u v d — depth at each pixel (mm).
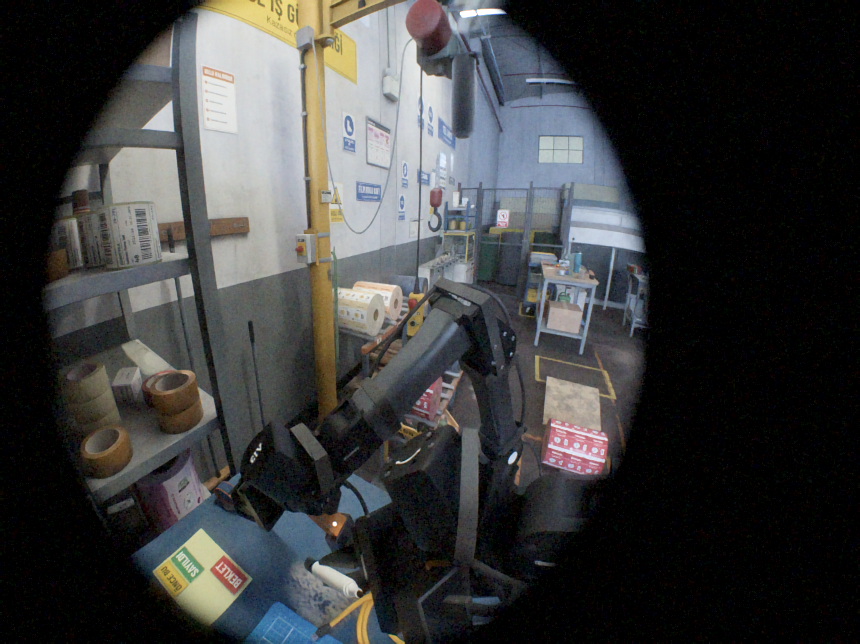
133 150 1040
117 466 474
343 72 2091
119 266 453
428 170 3963
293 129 1772
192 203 501
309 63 1312
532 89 8741
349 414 365
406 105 3107
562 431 1656
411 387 348
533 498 166
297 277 2006
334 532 344
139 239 464
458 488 185
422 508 185
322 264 1605
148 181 1119
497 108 9644
